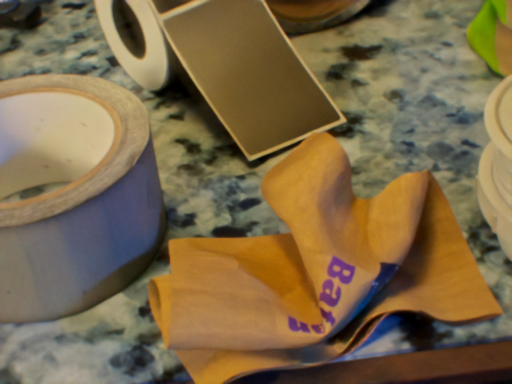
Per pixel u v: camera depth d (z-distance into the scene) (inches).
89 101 16.42
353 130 18.32
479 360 13.94
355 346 14.12
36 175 17.75
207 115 19.16
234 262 14.83
